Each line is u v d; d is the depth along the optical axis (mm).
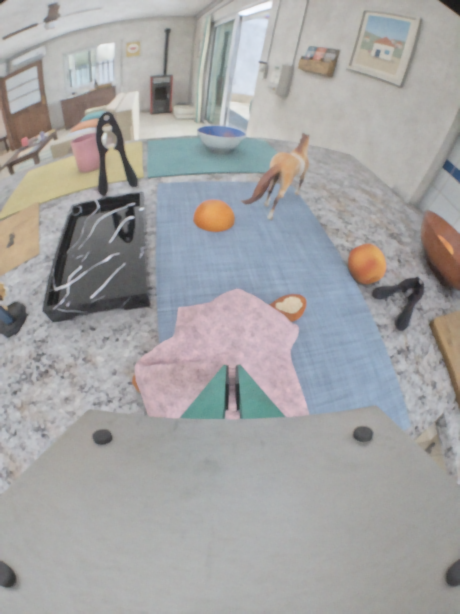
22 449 185
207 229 388
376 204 575
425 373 299
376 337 322
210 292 327
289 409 252
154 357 232
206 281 335
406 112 511
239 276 347
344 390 274
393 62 375
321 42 626
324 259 392
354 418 61
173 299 314
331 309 337
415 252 479
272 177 347
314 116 1058
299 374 280
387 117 618
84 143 408
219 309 255
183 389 181
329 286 360
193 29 2224
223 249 372
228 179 503
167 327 293
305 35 674
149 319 297
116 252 328
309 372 282
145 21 1754
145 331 288
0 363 231
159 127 3123
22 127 2603
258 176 531
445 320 349
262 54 1164
